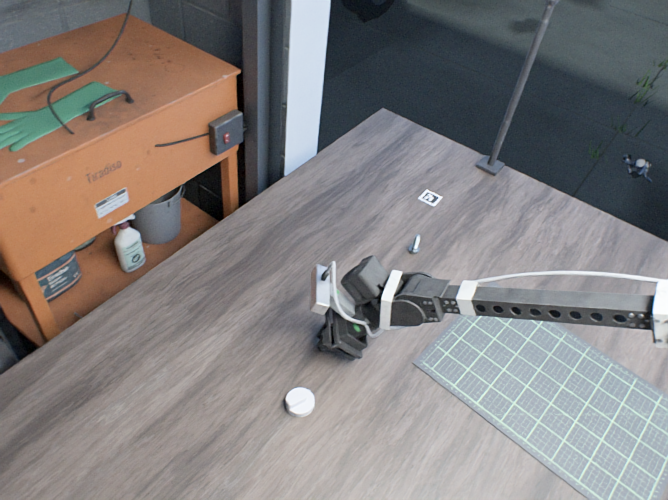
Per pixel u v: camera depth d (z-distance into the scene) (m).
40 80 1.484
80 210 1.418
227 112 1.703
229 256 1.182
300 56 1.717
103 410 0.911
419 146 1.551
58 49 1.617
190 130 1.607
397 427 0.944
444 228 1.318
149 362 0.983
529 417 0.981
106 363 0.972
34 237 1.342
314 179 1.397
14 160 1.249
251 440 0.901
